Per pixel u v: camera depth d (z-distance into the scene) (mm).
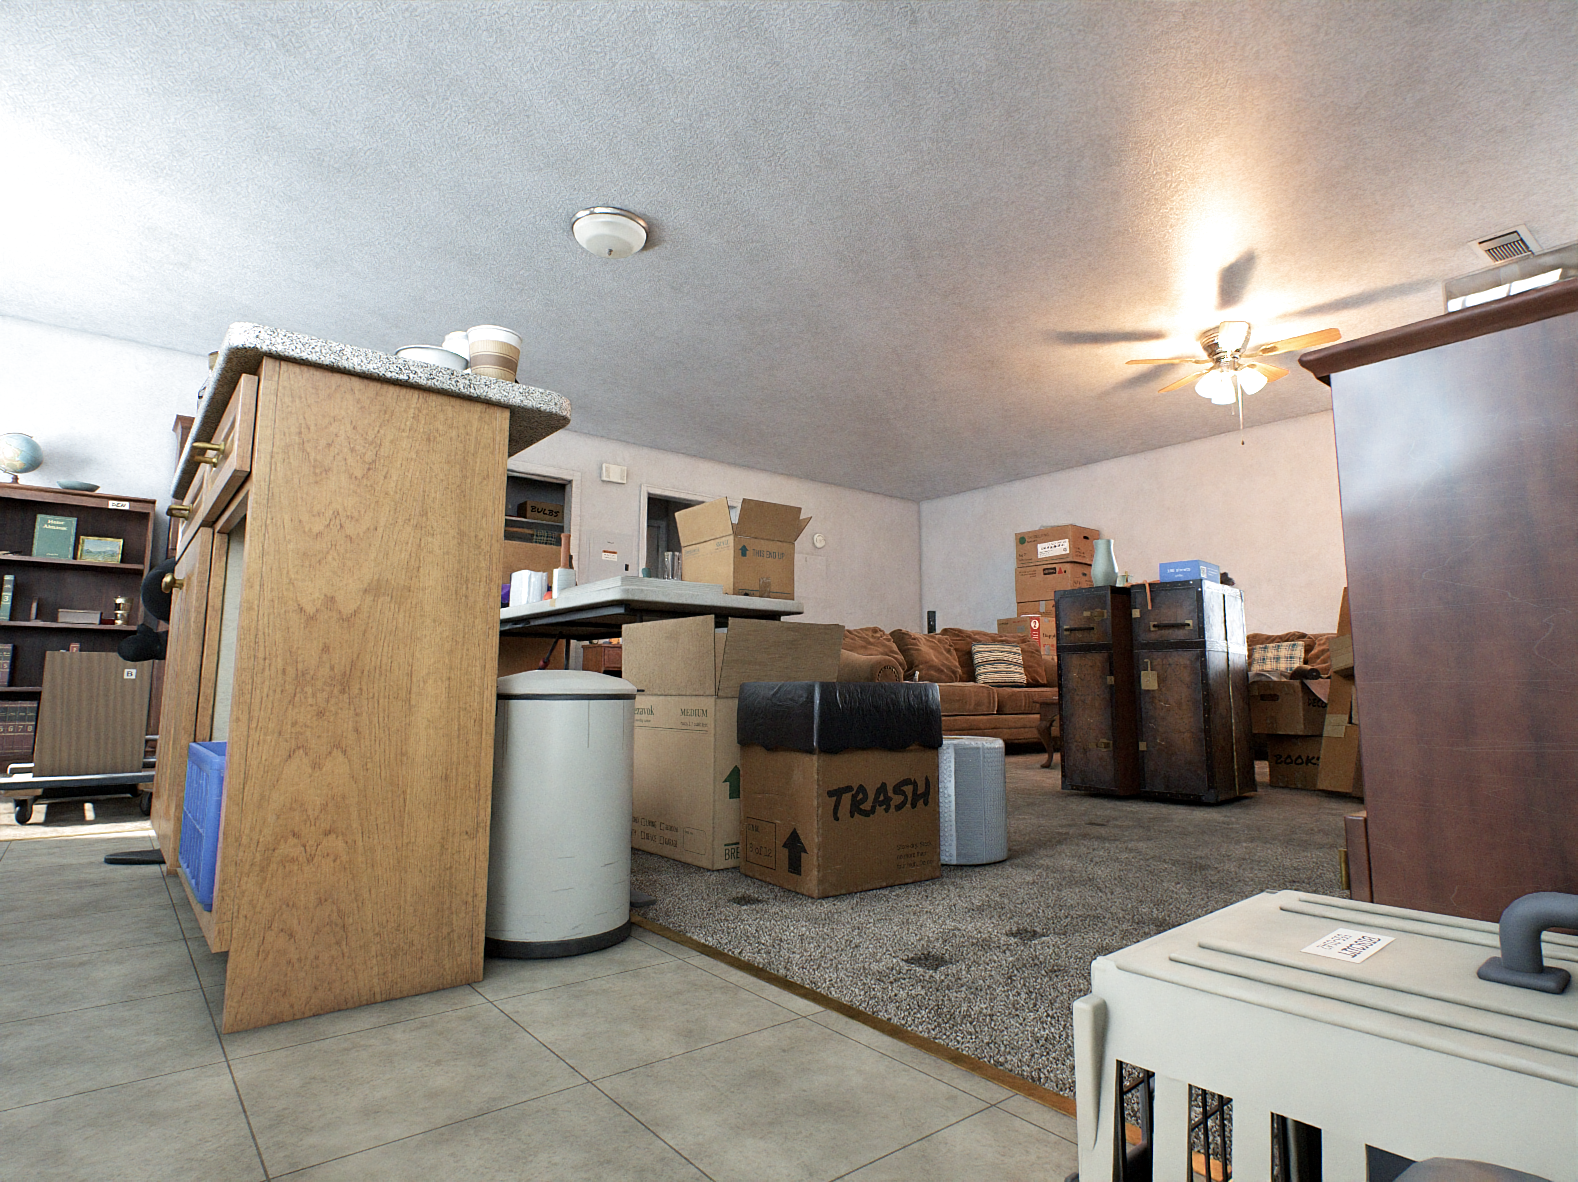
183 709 1462
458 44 2691
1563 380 696
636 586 2660
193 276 4218
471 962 1245
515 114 3018
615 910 1438
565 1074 950
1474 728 722
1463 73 2798
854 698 1854
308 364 1187
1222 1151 538
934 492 8750
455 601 1283
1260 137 3126
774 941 1478
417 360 1269
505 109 2992
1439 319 760
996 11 2551
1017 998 1201
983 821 2120
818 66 2779
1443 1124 340
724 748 2079
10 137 3156
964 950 1426
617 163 3297
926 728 1967
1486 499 729
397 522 1242
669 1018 1113
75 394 4830
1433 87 2864
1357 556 801
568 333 4875
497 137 3144
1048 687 6327
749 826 1973
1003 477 8123
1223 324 4381
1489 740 714
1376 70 2786
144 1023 1089
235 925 1073
